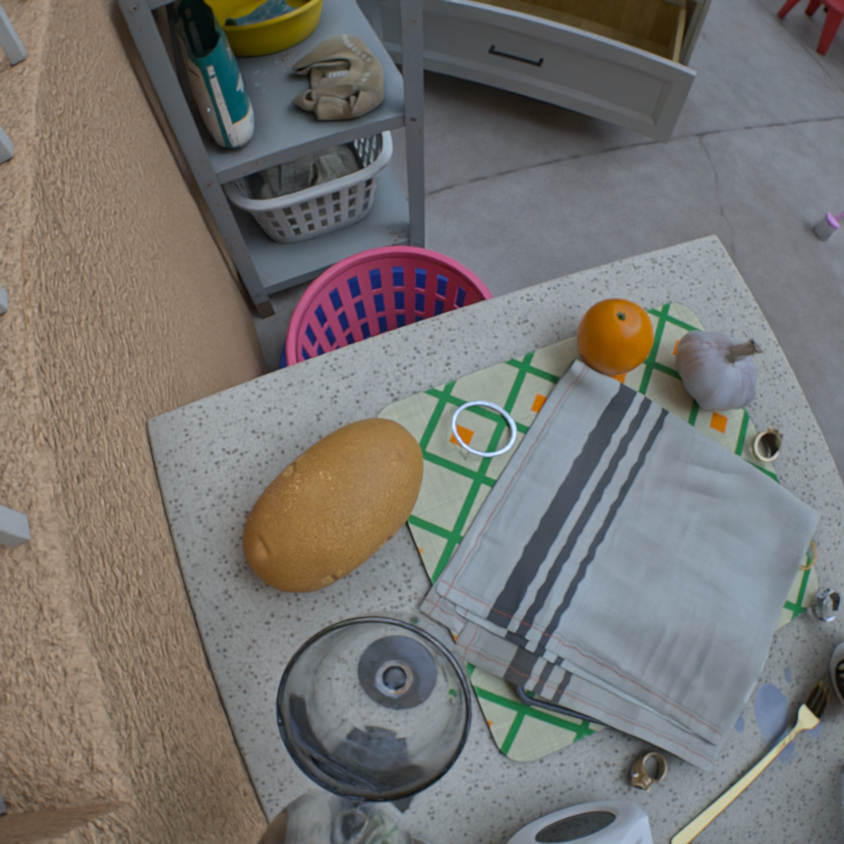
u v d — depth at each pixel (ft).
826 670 1.128
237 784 1.055
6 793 0.663
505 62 4.679
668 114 4.425
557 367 1.349
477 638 1.176
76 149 1.324
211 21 2.816
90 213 1.348
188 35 2.872
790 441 1.293
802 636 1.157
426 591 1.228
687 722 1.081
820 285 4.733
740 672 1.088
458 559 1.227
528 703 1.114
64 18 1.358
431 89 5.448
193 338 2.232
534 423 1.305
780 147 5.245
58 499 0.826
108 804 0.652
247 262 4.004
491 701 1.147
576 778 1.100
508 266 4.806
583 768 1.106
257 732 1.148
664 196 5.013
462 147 5.197
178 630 1.120
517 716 1.136
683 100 4.212
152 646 0.970
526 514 1.242
